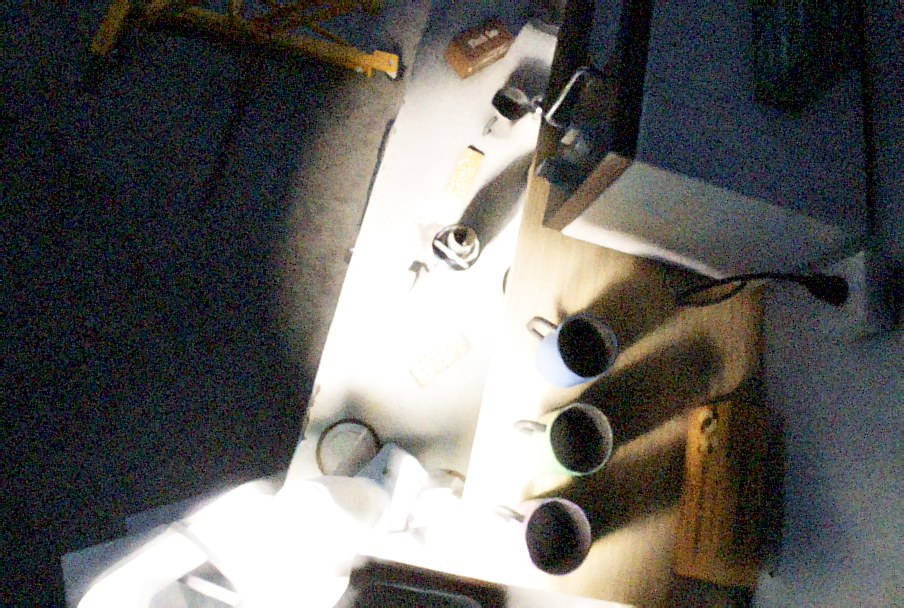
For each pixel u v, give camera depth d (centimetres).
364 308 137.2
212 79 246.7
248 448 202.0
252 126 243.5
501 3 177.0
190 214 225.5
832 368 90.5
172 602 85.0
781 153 88.4
